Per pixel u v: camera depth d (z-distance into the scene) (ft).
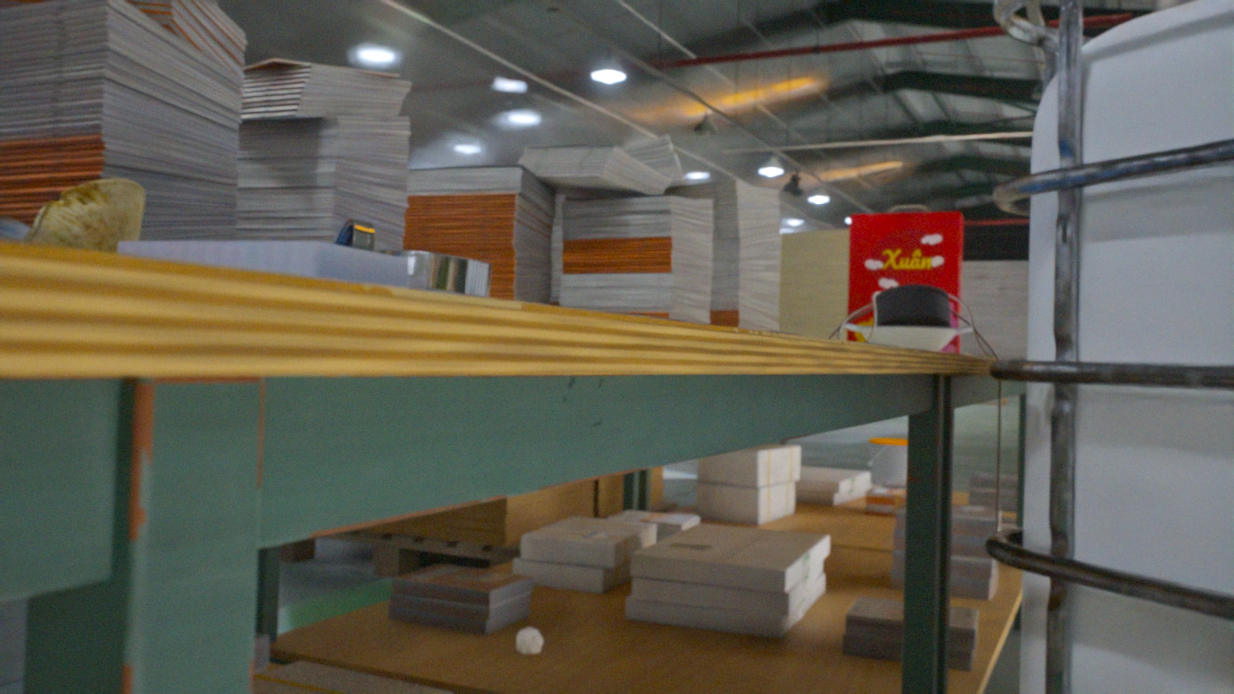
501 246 6.168
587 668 6.172
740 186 7.915
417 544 11.015
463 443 1.240
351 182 4.308
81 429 0.781
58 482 0.765
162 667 0.820
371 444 1.087
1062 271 3.705
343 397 1.046
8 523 0.731
